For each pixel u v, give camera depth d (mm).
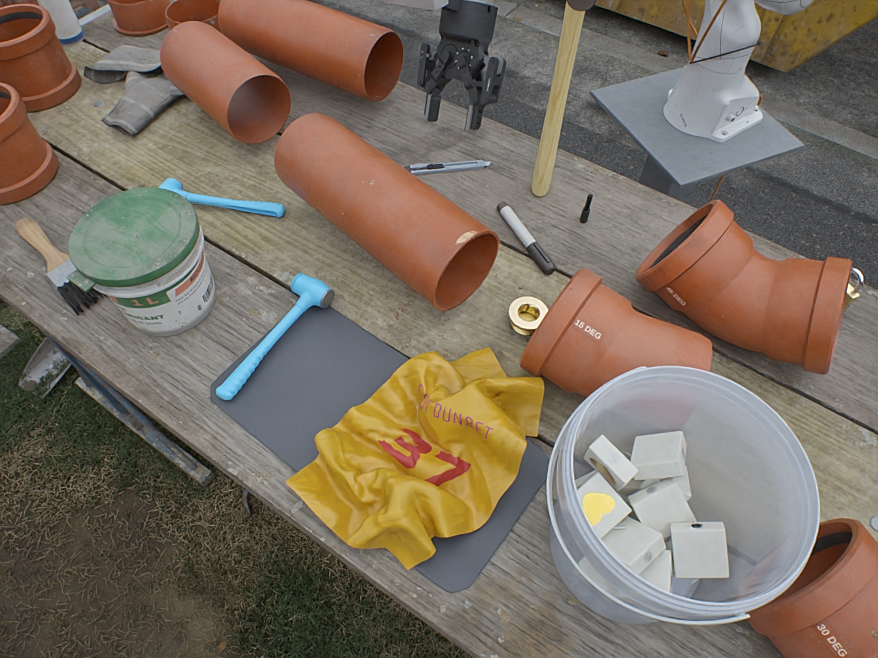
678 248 659
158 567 1318
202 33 873
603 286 642
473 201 869
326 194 727
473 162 907
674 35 2575
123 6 1066
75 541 1344
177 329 724
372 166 711
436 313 757
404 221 672
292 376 700
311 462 642
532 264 804
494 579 581
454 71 831
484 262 738
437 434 622
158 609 1269
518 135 954
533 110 2249
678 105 1261
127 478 1431
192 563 1325
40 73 940
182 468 1415
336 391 690
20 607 1260
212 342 727
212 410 676
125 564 1319
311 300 736
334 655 1229
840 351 735
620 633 554
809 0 978
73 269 770
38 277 780
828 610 455
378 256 712
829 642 459
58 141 935
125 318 745
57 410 1527
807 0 976
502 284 784
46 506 1386
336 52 888
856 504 626
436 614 562
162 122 962
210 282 737
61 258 781
